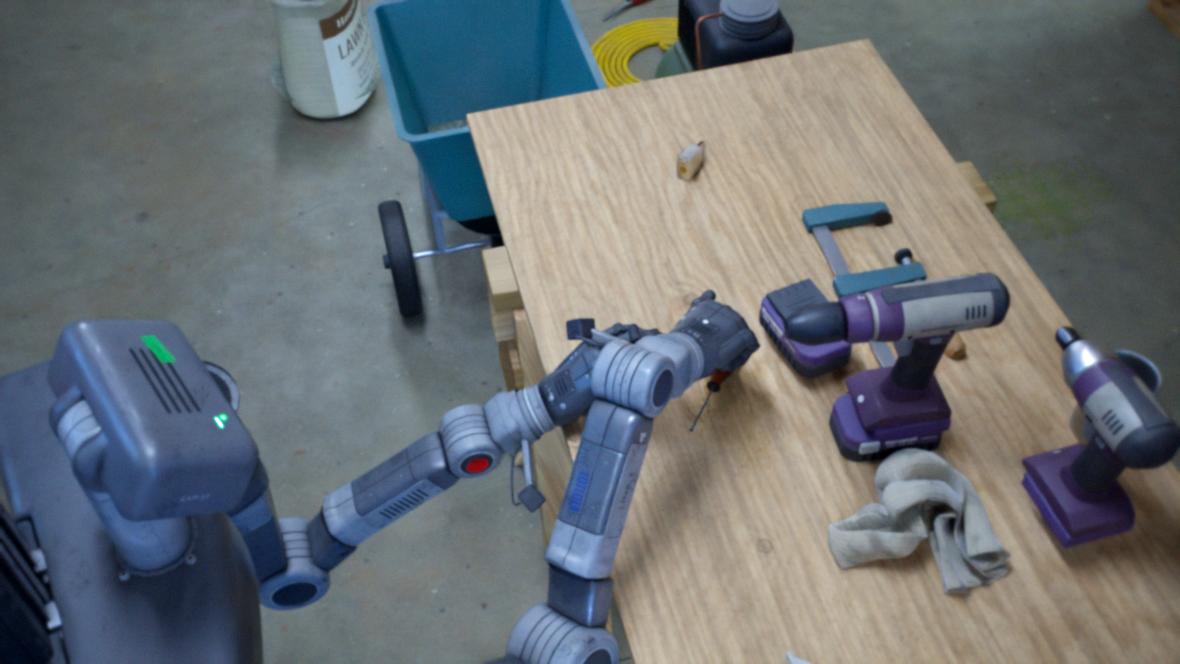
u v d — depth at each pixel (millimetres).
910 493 1299
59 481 1113
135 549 1021
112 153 3051
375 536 2288
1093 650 1259
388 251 2475
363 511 1468
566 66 2362
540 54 2510
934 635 1274
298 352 2597
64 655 1005
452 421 1450
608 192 1740
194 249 2816
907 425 1378
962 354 1508
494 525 2295
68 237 2855
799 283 1507
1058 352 1518
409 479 1450
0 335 2658
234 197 2929
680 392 1277
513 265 1650
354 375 2550
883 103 1850
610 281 1624
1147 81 3098
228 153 3038
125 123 3128
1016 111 3041
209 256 2799
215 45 3340
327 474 2385
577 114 1859
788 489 1397
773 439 1444
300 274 2751
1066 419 1451
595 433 1227
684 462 1426
